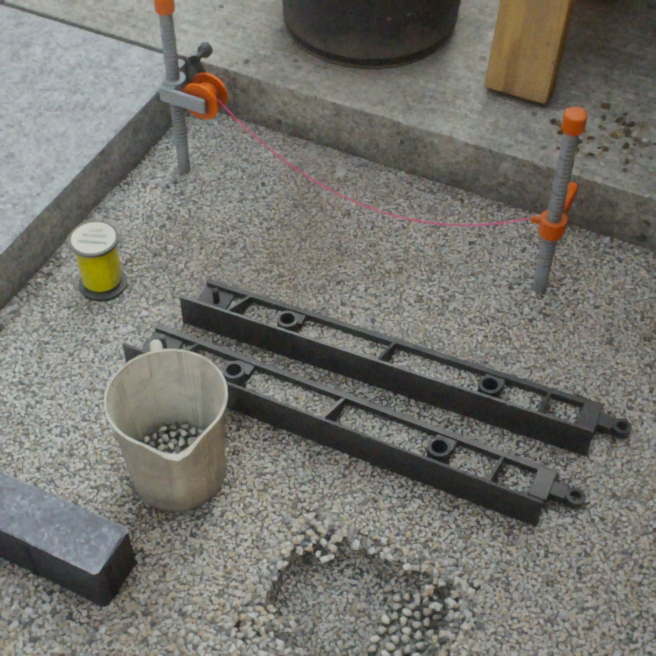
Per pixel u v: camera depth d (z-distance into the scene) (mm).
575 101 1508
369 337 1329
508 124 1475
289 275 1403
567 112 1182
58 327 1345
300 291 1385
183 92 1409
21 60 1566
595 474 1208
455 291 1386
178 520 1169
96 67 1555
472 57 1573
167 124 1582
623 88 1527
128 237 1447
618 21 1632
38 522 1089
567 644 1079
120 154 1492
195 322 1339
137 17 1636
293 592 1147
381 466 1211
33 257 1385
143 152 1547
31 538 1078
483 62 1565
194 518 1171
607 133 1463
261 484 1198
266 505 1181
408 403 1271
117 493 1191
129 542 1100
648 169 1416
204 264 1415
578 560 1139
